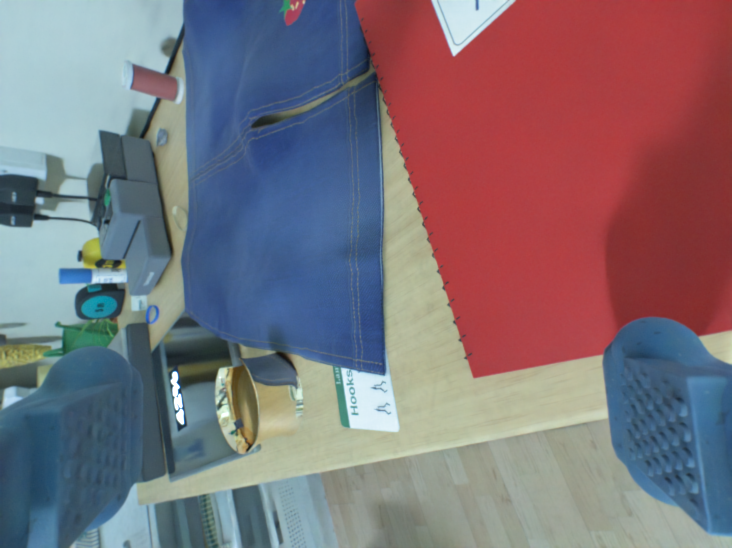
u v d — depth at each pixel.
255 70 0.295
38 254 0.787
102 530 1.185
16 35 0.424
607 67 0.126
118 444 0.087
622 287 0.123
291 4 0.279
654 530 0.849
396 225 0.210
